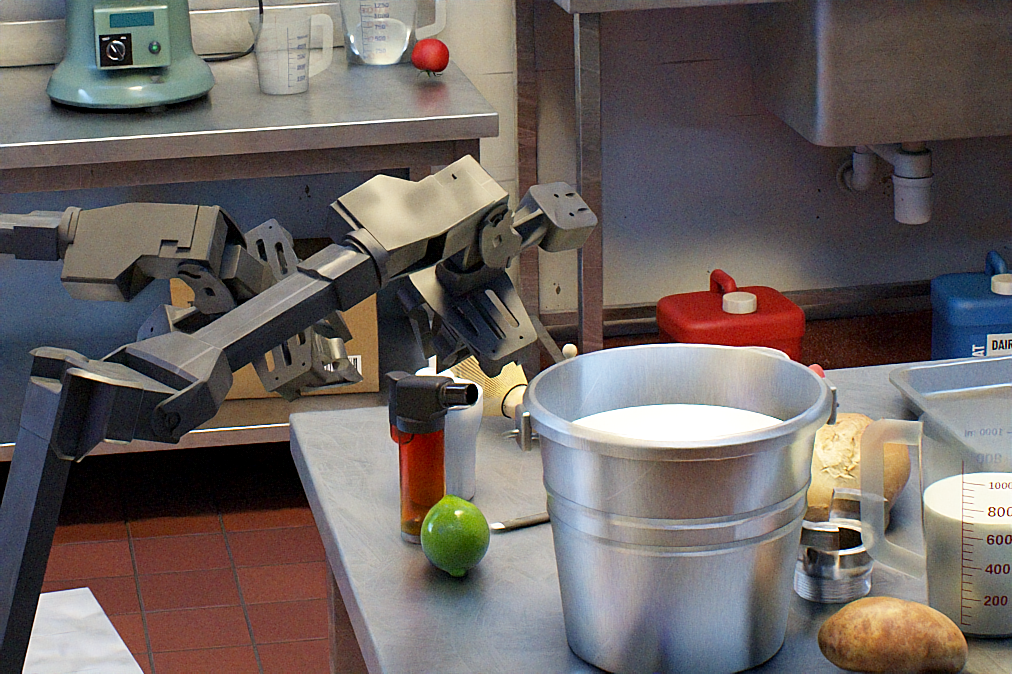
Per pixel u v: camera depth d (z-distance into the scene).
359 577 2.198
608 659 1.994
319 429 2.542
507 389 2.506
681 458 1.904
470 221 1.984
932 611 1.953
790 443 1.926
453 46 5.052
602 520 1.954
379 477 2.415
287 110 4.517
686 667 1.972
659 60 5.104
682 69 5.113
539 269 5.168
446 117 4.439
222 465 4.963
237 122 4.448
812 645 2.028
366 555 2.242
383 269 1.950
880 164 5.203
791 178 5.188
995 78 4.577
